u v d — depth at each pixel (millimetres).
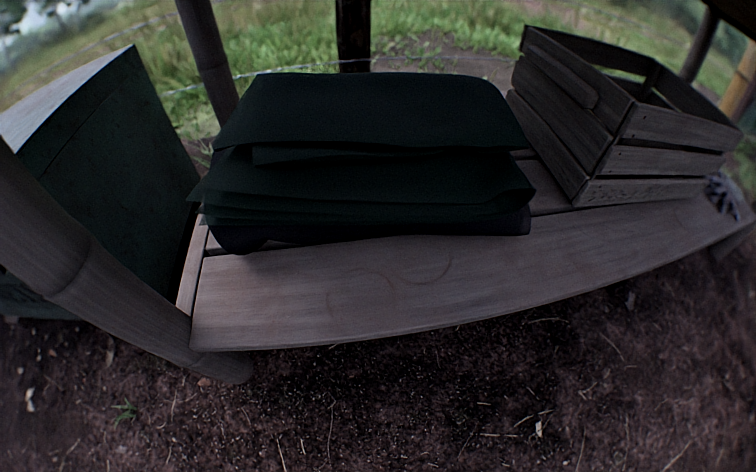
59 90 327
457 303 312
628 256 328
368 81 396
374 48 1434
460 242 363
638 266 316
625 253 332
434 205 286
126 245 417
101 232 358
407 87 378
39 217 123
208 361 339
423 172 308
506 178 278
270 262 357
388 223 292
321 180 294
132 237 436
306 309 316
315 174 316
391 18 1768
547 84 393
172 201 585
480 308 306
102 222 362
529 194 259
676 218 364
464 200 280
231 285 338
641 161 298
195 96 1188
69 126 291
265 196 290
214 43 446
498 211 273
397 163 318
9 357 420
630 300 492
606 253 335
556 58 355
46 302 399
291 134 297
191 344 290
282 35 1535
